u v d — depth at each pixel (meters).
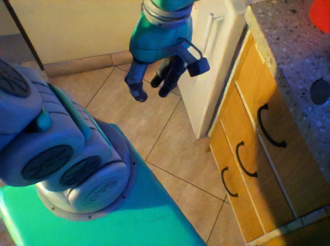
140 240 0.571
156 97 1.709
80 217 0.584
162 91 0.533
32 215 0.586
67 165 0.415
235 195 1.255
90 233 0.574
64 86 1.721
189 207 1.458
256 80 0.885
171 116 1.661
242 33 0.945
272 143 0.812
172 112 1.672
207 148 1.543
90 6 1.418
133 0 1.447
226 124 1.200
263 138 0.921
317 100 0.658
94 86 1.728
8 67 0.339
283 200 0.892
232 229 1.423
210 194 1.488
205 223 1.430
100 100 1.691
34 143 0.342
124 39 1.643
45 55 1.608
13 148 0.340
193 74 0.407
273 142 0.811
